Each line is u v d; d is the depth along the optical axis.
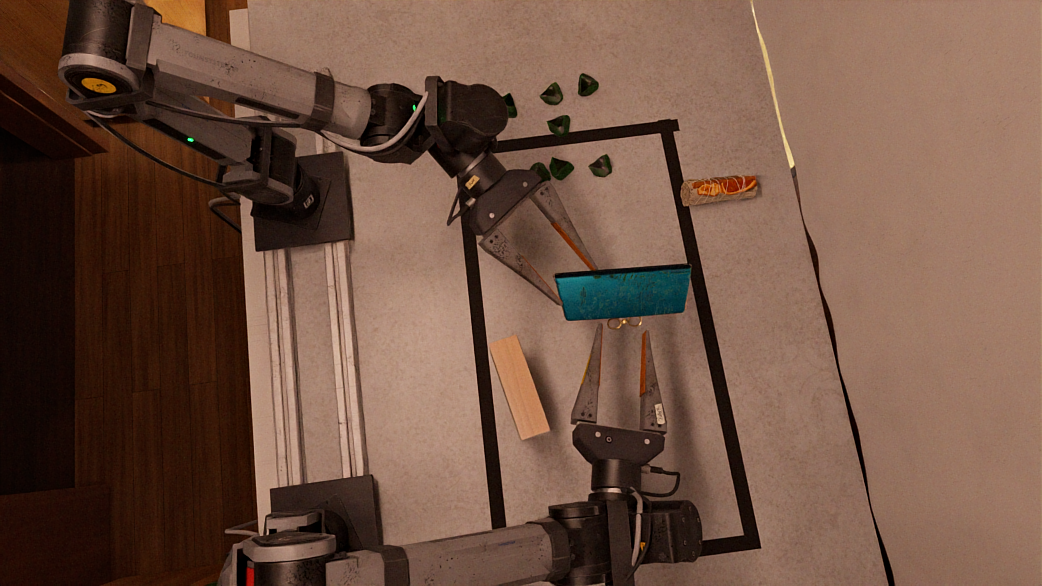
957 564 0.777
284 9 1.102
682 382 0.977
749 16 1.099
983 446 0.711
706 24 1.096
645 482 0.948
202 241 1.879
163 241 1.879
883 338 0.864
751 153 1.050
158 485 1.744
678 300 0.839
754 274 1.010
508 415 0.967
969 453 0.733
